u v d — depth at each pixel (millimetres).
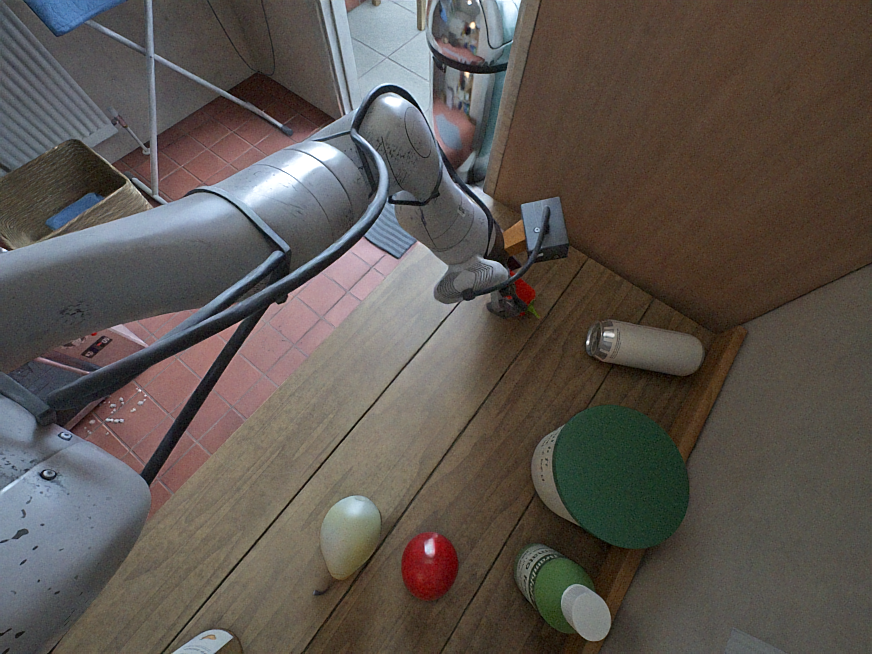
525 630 443
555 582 358
